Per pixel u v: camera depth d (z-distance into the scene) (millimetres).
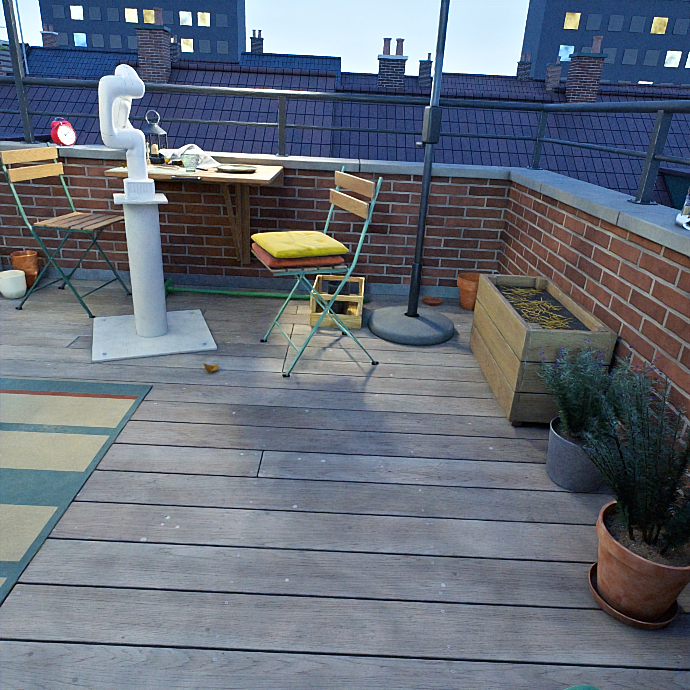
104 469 1691
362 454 1831
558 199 2409
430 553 1431
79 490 1589
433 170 3123
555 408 1982
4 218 3285
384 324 2790
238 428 1938
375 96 3144
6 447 1761
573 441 1687
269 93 3139
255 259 3365
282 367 2409
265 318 2952
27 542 1393
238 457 1780
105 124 2200
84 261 3383
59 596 1253
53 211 3265
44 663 1104
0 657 1111
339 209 3240
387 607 1269
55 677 1079
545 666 1150
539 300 2324
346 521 1527
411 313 2848
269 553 1404
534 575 1379
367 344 2689
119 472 1679
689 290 1524
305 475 1709
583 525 1558
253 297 3262
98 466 1701
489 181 3167
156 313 2579
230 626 1203
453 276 3391
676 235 1554
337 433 1938
